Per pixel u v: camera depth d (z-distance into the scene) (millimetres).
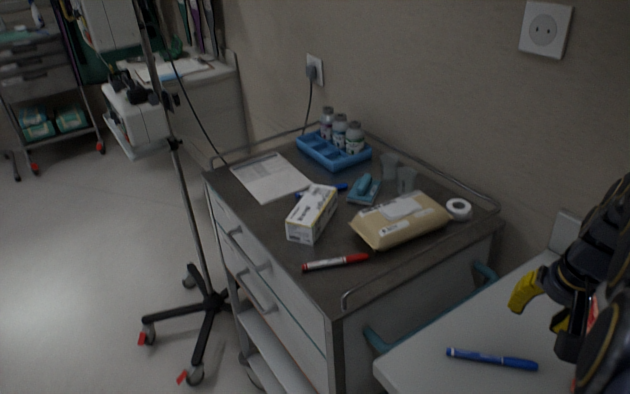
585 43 728
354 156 1181
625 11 665
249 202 1086
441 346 734
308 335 912
